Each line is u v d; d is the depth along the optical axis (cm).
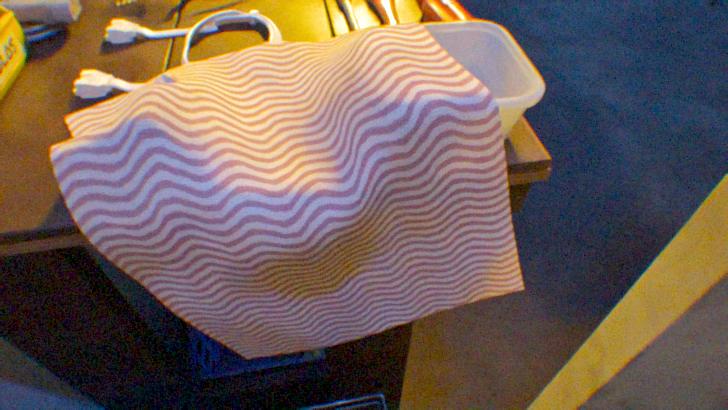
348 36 36.6
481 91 24.6
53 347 45.8
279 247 27.2
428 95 24.3
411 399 97.2
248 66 33.9
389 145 25.1
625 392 27.5
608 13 215.1
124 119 24.6
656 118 160.7
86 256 39.4
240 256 28.3
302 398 77.1
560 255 121.7
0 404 46.7
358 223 27.8
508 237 33.0
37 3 37.1
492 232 32.4
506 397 97.1
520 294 113.9
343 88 28.4
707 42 196.4
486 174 27.8
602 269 118.5
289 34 39.0
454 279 36.2
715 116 161.2
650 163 145.2
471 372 100.9
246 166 26.9
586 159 146.8
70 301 40.4
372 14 41.3
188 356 81.7
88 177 24.2
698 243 19.6
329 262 30.5
